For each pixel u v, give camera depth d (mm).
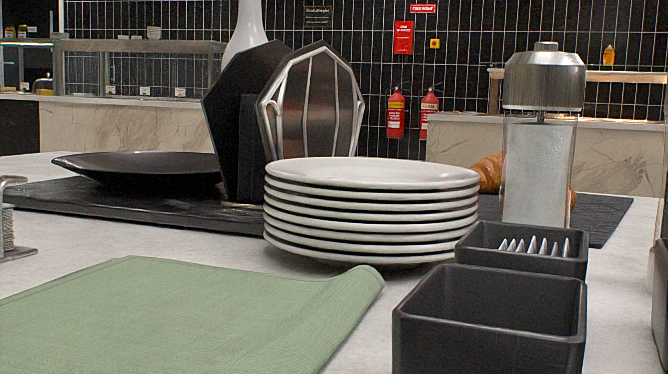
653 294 386
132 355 317
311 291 425
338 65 754
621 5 5887
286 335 328
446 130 4730
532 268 339
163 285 430
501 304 306
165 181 706
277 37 7004
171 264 476
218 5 7189
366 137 6805
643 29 5850
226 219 601
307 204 519
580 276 333
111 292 412
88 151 5782
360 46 6717
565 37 6069
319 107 712
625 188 4382
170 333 348
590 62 6023
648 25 5834
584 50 6028
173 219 618
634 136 4329
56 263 489
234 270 469
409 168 585
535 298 301
